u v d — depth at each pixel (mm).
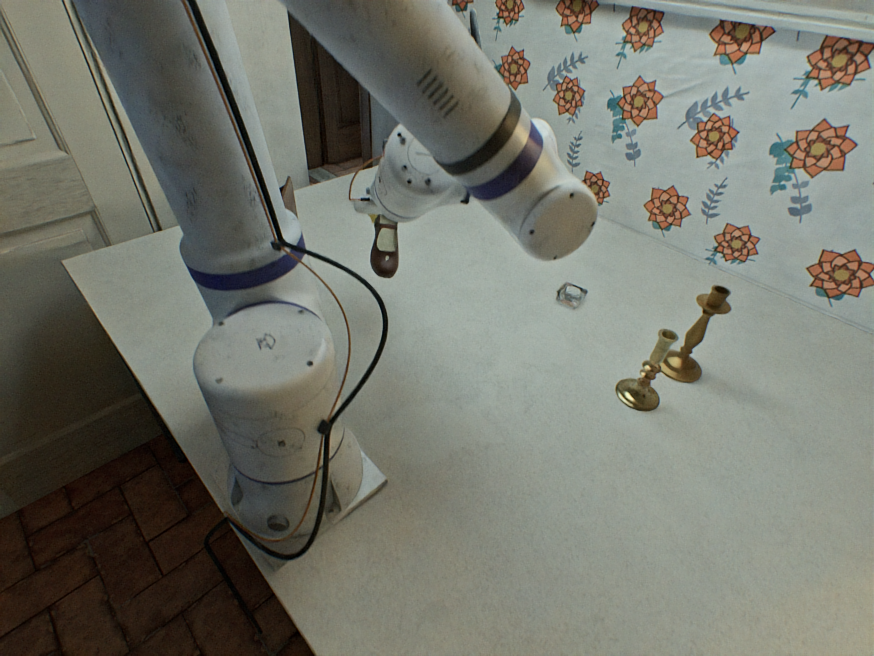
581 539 675
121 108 1157
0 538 1461
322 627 573
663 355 807
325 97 3485
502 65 1470
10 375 1308
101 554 1441
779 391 923
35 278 1231
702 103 1125
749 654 576
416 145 558
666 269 1247
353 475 675
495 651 564
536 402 868
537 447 792
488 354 960
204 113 461
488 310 1071
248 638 1294
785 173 1067
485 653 562
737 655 574
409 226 1351
